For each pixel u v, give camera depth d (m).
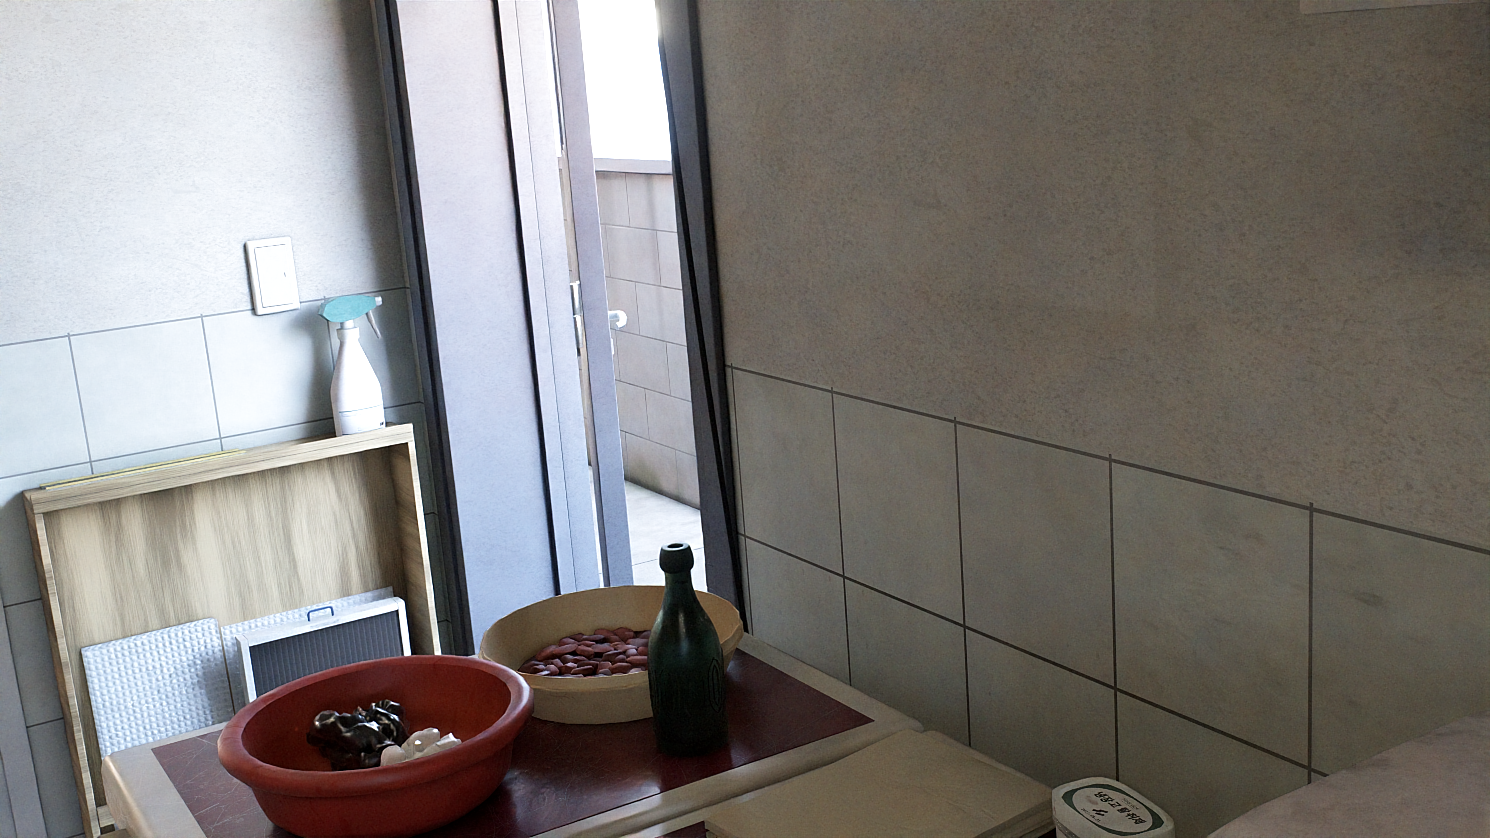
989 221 1.372
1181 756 1.289
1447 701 1.061
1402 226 1.024
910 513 1.552
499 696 1.395
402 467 2.682
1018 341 1.368
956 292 1.428
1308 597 1.146
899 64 1.439
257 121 2.535
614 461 2.805
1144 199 1.212
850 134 1.523
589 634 1.677
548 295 2.698
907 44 1.424
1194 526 1.230
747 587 1.863
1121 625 1.322
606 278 5.877
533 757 1.412
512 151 2.614
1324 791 0.831
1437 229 1.003
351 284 2.656
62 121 2.387
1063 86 1.265
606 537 2.833
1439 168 0.994
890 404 1.548
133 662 2.549
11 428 2.417
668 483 5.748
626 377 5.884
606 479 2.810
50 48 2.363
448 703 1.440
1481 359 0.993
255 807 1.355
